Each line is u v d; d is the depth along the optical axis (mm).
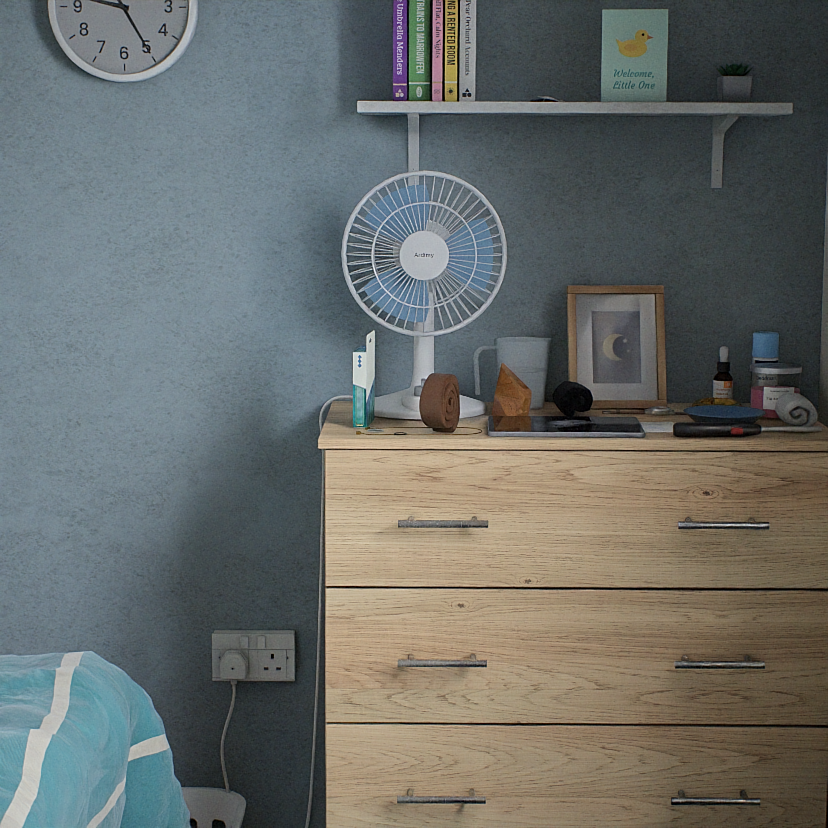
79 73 3111
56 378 3187
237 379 3185
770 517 2773
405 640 2804
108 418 3196
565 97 3112
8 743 2296
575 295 3085
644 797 2837
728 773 2831
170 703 3270
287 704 3269
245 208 3142
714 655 2804
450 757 2830
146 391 3189
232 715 3272
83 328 3174
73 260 3157
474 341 3173
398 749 2829
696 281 3155
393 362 3179
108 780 2619
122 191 3140
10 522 3224
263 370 3182
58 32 3061
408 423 2911
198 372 3184
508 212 3140
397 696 2817
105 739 2613
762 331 3109
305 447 3201
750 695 2813
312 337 3174
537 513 2774
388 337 3173
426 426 2880
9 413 3196
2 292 3166
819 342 3169
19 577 3239
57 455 3207
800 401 2816
